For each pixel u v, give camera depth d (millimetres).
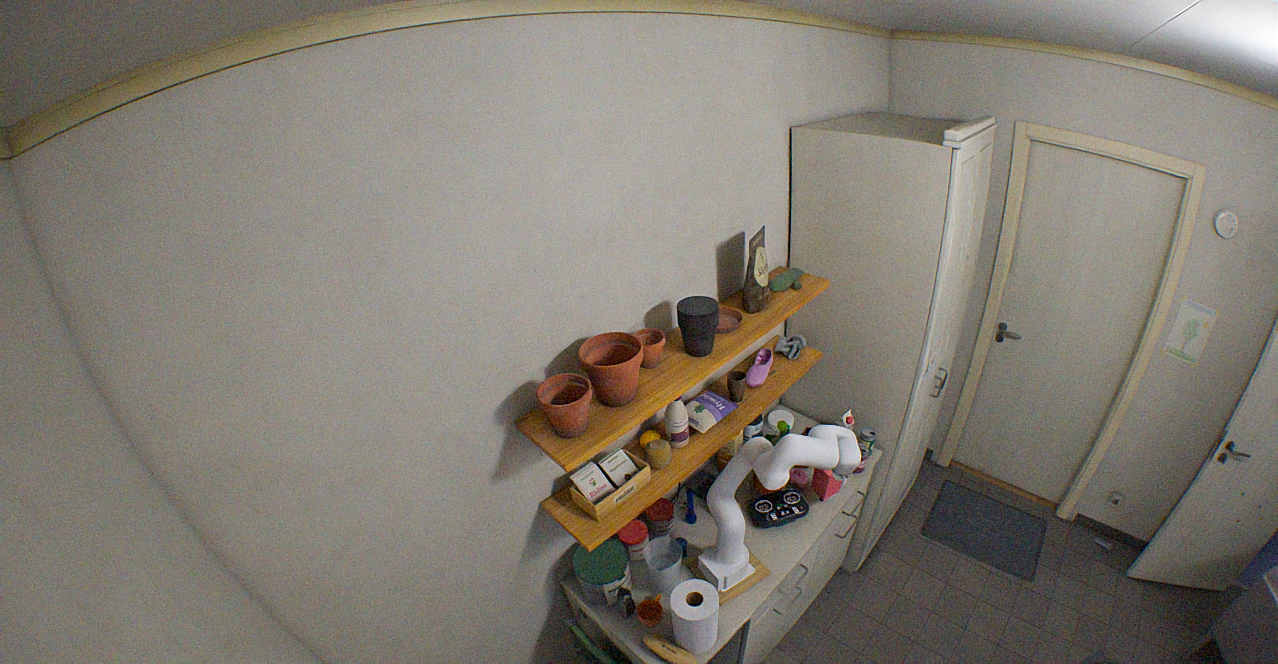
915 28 1791
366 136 730
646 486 1301
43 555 210
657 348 1240
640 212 1229
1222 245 1117
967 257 1690
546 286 1096
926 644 1715
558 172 1028
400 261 844
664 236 1315
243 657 530
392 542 977
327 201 717
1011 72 1653
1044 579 1797
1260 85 646
